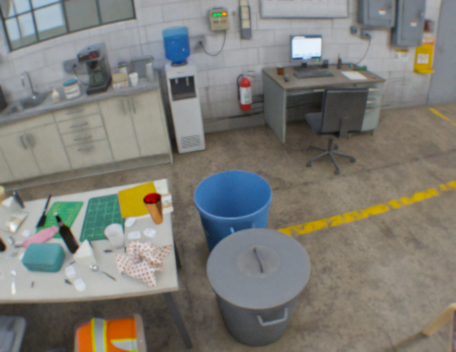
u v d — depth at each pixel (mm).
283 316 1338
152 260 1147
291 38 3075
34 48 2793
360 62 3608
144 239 1363
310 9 3123
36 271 1200
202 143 3403
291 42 3100
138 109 2867
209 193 2069
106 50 2885
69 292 1110
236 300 1224
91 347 1127
